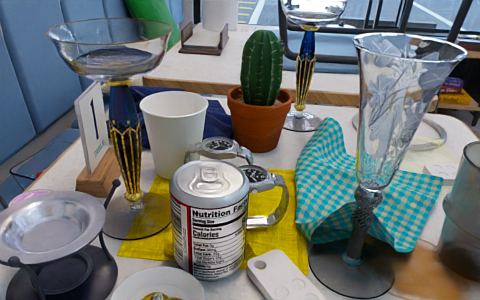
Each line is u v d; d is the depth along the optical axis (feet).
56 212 1.088
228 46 3.439
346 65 2.912
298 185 1.460
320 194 1.450
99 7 4.804
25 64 3.476
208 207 0.971
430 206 1.421
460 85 7.876
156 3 5.827
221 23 3.899
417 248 1.268
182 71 2.787
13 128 3.340
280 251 1.182
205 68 2.866
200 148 1.392
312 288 1.066
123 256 1.194
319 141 1.695
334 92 2.526
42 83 3.721
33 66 3.585
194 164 1.114
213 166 1.112
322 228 1.332
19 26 3.389
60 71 4.011
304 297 1.040
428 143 1.877
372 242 1.286
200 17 8.839
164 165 1.529
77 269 1.109
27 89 3.525
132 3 5.423
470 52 7.439
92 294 1.049
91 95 1.389
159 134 1.442
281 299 1.031
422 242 1.297
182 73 2.748
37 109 3.656
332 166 1.564
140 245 1.237
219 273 1.099
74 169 1.617
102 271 1.116
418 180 1.603
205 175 1.063
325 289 1.111
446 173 1.617
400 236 1.310
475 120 7.978
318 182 1.498
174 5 7.919
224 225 1.012
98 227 0.991
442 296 1.101
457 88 7.936
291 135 1.956
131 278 1.058
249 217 1.357
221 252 1.059
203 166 1.110
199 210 0.978
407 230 1.338
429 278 1.157
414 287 1.126
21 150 3.648
